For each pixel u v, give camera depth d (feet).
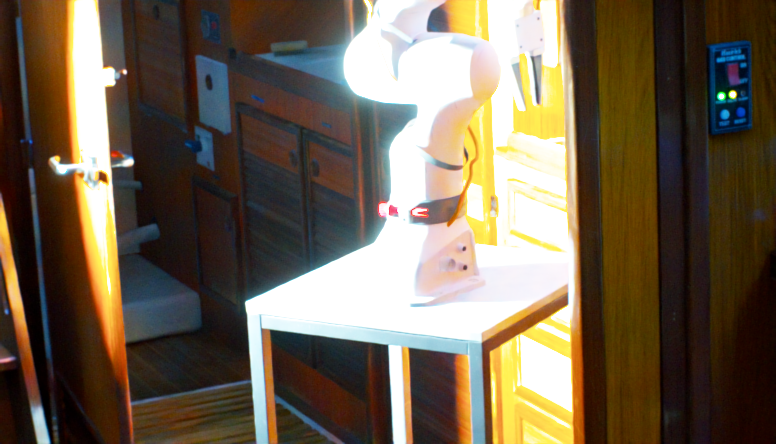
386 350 15.056
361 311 10.283
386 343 10.159
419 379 14.663
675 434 9.727
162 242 20.498
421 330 10.029
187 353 19.092
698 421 9.730
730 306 9.751
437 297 10.359
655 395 9.624
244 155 17.926
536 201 12.525
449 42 10.292
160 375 18.492
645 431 9.640
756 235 9.736
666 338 9.594
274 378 18.187
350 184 15.924
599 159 9.246
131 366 18.788
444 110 10.329
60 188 12.903
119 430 11.978
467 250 10.616
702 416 9.734
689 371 9.666
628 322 9.476
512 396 13.478
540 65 12.230
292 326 10.434
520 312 10.179
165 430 17.110
